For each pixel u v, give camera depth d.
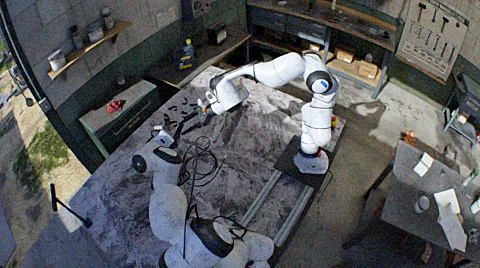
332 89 0.962
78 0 1.274
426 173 1.335
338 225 1.986
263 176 1.445
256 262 0.988
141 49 2.109
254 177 1.444
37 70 1.230
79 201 1.330
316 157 1.337
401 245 1.539
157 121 1.773
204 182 1.433
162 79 2.166
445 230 1.016
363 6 2.779
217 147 1.598
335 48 3.282
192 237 0.513
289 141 1.605
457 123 2.450
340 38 3.412
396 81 3.232
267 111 1.791
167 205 0.561
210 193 1.385
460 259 1.381
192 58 2.187
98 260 1.778
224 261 0.558
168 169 0.816
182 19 2.381
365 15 2.844
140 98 1.826
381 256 1.709
